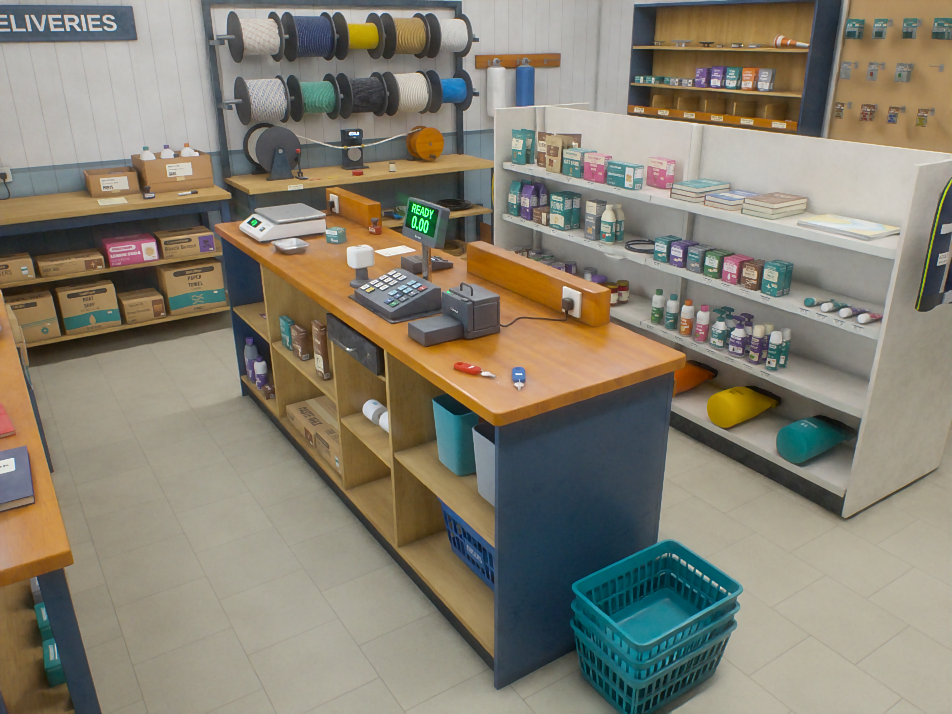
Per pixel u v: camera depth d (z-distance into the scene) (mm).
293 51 4927
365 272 2800
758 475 3336
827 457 3200
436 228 2499
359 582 2694
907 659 2350
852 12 4709
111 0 4549
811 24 4960
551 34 6321
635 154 3967
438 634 2460
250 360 3890
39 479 1637
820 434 3121
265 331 3570
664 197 3508
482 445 2193
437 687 2259
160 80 4832
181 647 2408
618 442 2190
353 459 2994
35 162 4599
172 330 4993
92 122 4698
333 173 5332
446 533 2757
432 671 2316
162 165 4664
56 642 1475
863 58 4715
